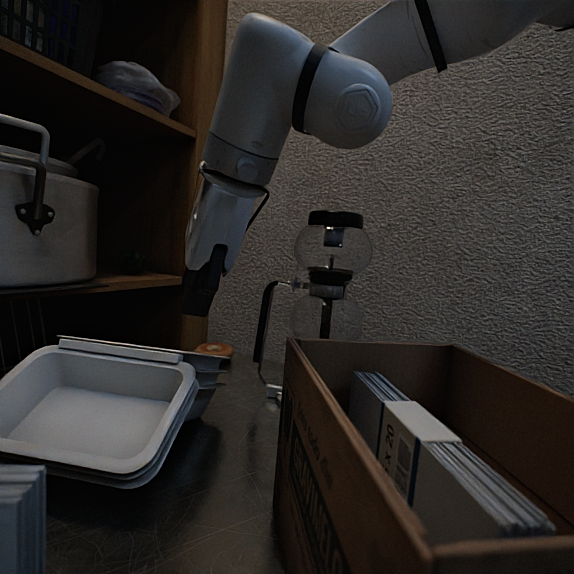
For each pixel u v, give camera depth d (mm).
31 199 553
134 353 458
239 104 312
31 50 561
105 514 350
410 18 351
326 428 216
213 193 344
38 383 459
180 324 982
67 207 610
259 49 289
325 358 368
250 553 320
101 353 467
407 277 804
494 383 325
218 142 333
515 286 714
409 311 807
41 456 343
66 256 619
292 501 292
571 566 121
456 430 376
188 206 946
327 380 372
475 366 350
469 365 359
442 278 772
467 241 747
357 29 374
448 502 204
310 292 597
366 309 850
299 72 296
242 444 490
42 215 565
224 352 799
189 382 425
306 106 309
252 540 334
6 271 538
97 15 683
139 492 384
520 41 686
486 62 712
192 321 992
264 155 338
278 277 949
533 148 687
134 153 1021
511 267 715
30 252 561
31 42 602
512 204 708
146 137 946
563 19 379
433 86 757
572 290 674
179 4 919
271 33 284
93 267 716
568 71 656
